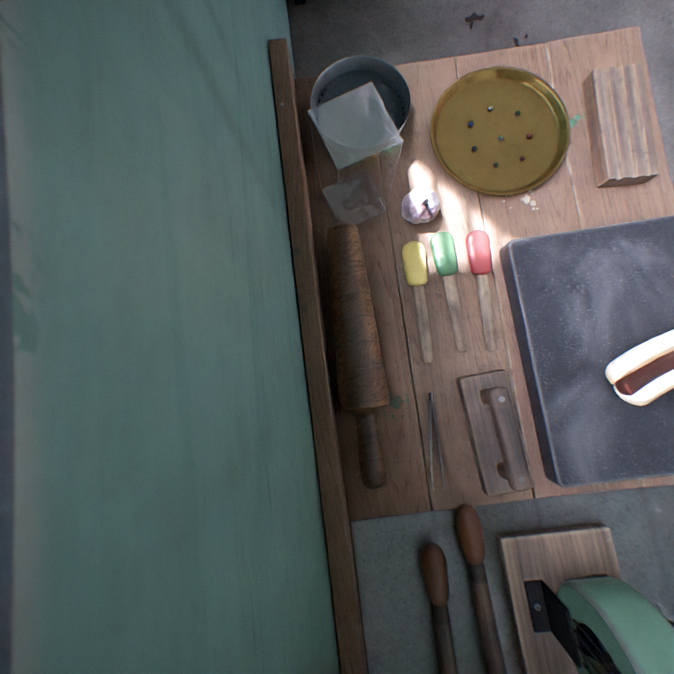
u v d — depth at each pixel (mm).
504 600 469
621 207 529
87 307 81
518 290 483
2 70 69
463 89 553
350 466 493
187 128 157
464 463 491
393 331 514
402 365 508
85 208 85
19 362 63
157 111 130
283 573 220
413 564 476
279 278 348
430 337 505
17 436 62
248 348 208
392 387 505
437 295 518
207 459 134
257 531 181
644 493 482
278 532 221
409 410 501
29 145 72
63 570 67
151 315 108
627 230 489
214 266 169
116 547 81
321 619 334
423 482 489
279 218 399
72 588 69
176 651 100
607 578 396
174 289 125
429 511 485
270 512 209
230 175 217
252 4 409
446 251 511
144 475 94
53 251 74
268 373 250
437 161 542
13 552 59
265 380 239
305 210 463
